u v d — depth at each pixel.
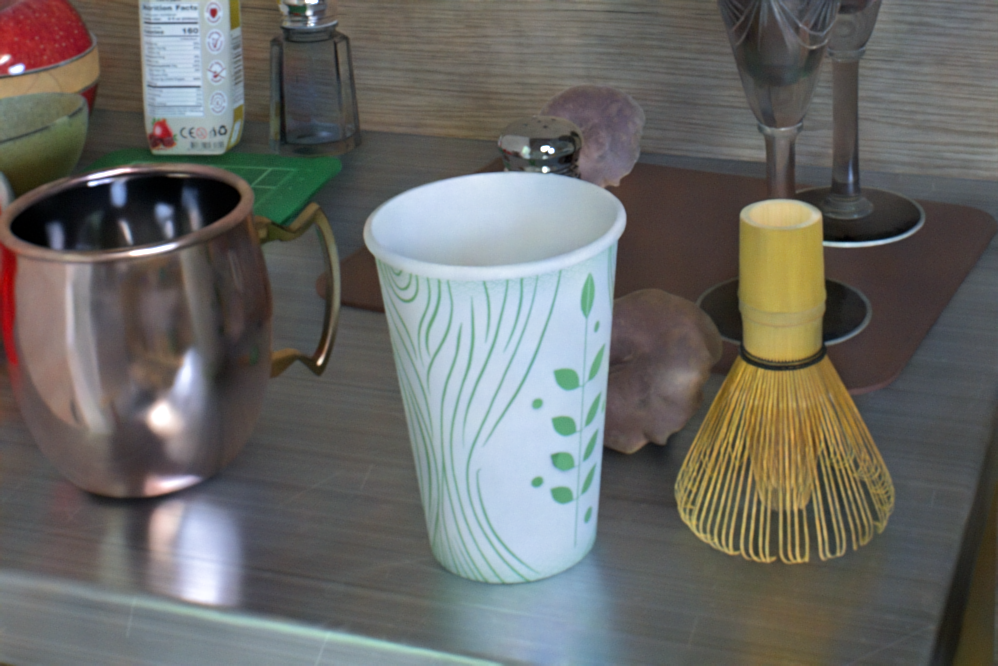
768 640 0.518
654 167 0.892
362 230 0.833
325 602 0.544
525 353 0.522
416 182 0.891
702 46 0.910
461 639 0.524
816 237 0.554
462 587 0.549
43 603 0.565
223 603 0.546
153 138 0.926
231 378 0.596
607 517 0.585
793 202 0.570
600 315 0.538
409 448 0.634
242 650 0.543
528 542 0.546
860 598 0.536
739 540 0.569
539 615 0.534
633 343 0.630
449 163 0.916
